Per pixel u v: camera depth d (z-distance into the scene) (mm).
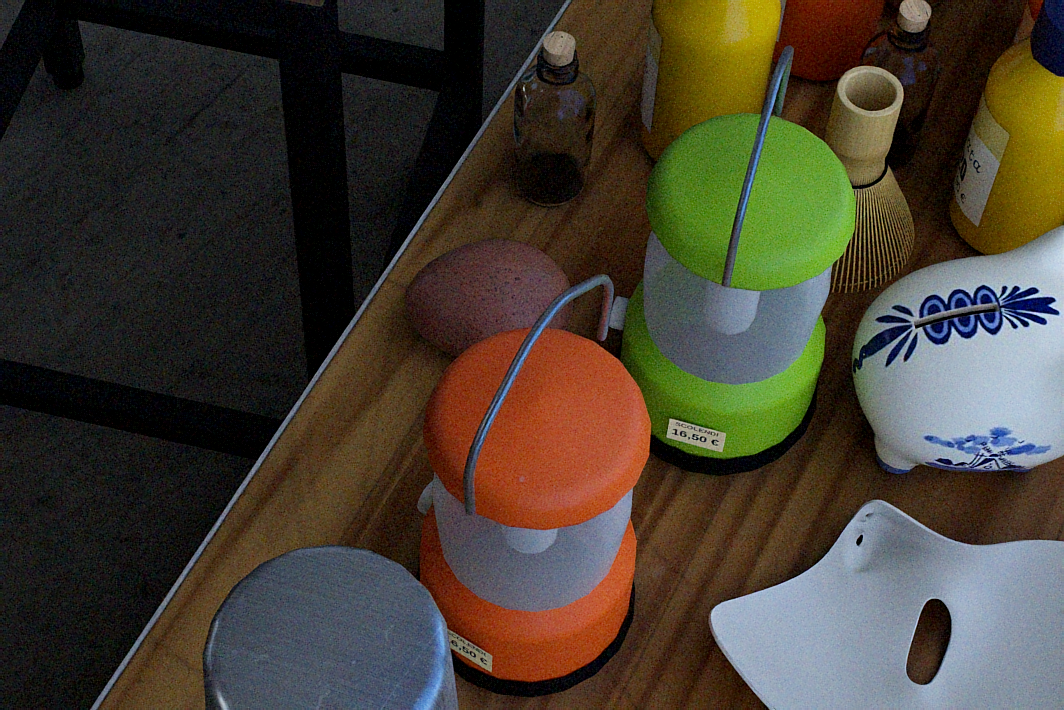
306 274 1466
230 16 1262
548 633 838
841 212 836
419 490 940
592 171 1048
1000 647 898
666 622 906
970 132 986
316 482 941
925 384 885
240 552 920
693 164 844
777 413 914
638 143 1059
